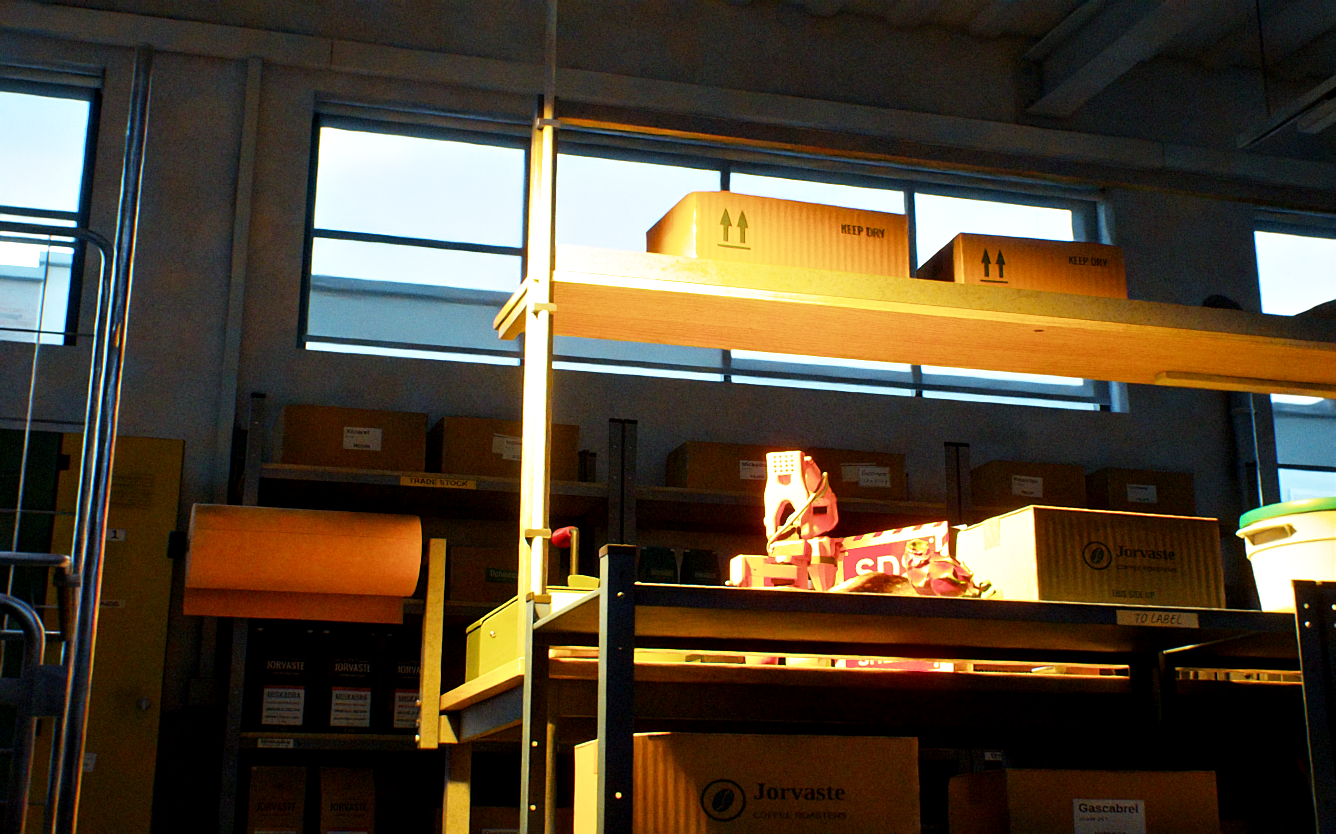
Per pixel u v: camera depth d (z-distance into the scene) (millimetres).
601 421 5731
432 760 5241
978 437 6105
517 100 5971
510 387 5676
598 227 6008
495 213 5915
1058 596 2543
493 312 5814
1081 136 6524
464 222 5875
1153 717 2950
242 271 5494
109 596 4705
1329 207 3407
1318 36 6642
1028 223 6502
